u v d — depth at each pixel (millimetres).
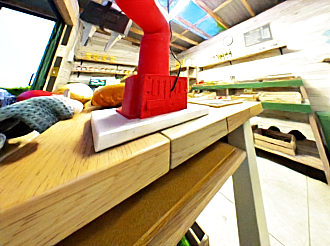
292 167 1082
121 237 133
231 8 2177
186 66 3130
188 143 142
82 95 376
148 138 131
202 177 219
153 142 120
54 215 65
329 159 1177
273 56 1832
